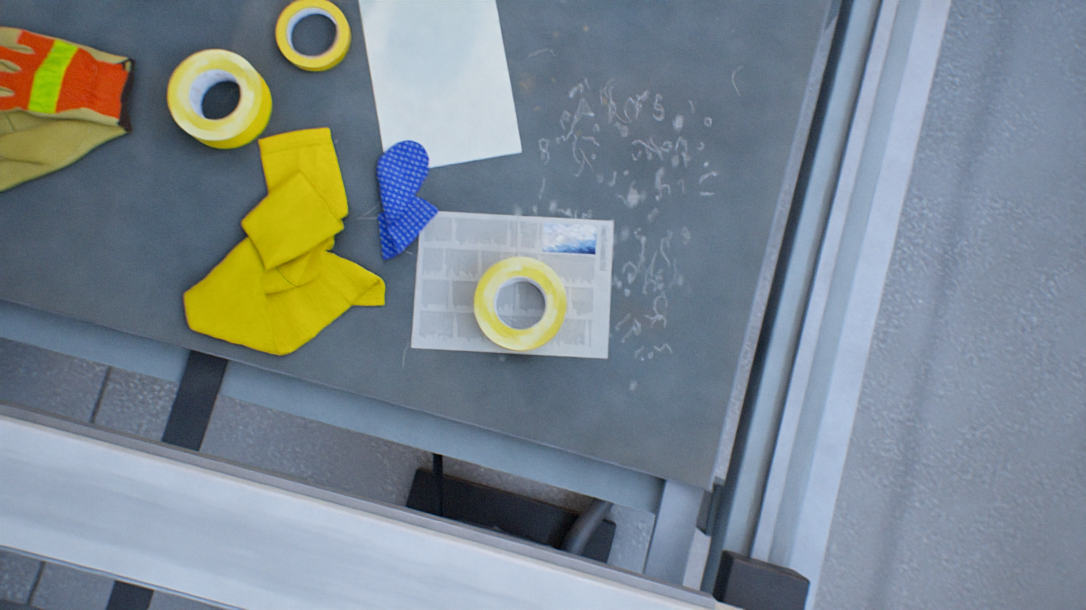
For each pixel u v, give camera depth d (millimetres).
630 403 1394
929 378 2282
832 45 1526
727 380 1399
